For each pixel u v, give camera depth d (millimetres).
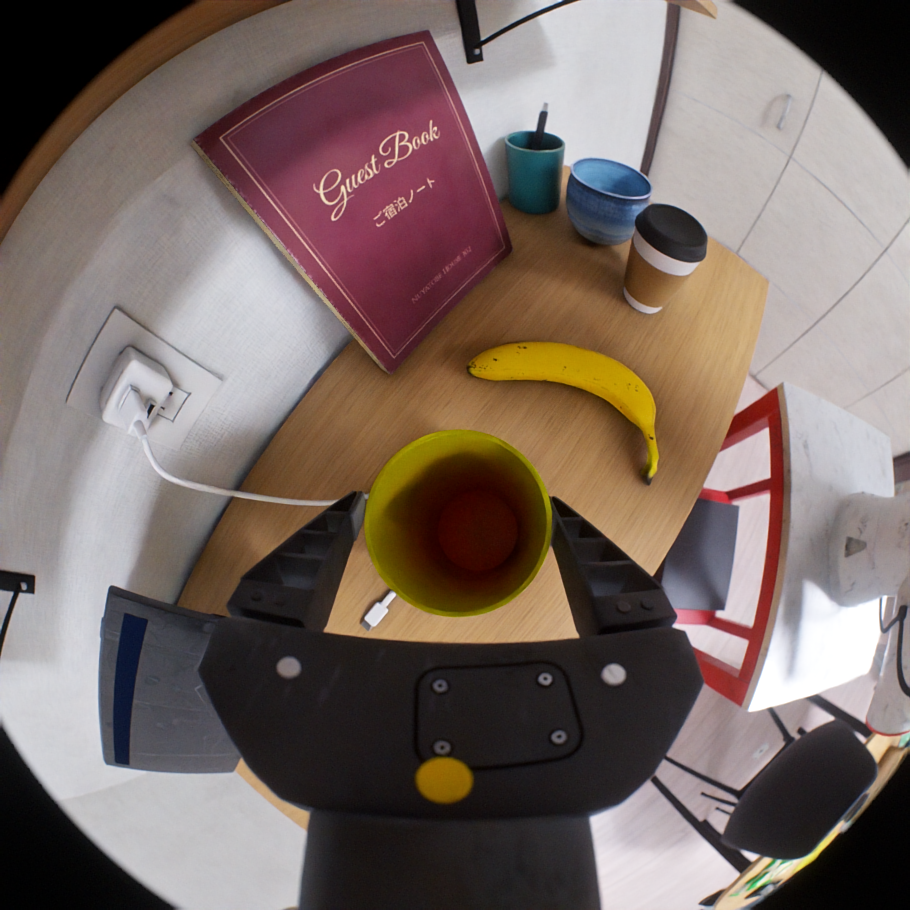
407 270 253
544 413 287
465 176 228
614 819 721
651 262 226
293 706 55
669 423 272
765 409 323
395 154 177
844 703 580
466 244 279
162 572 264
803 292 585
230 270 181
